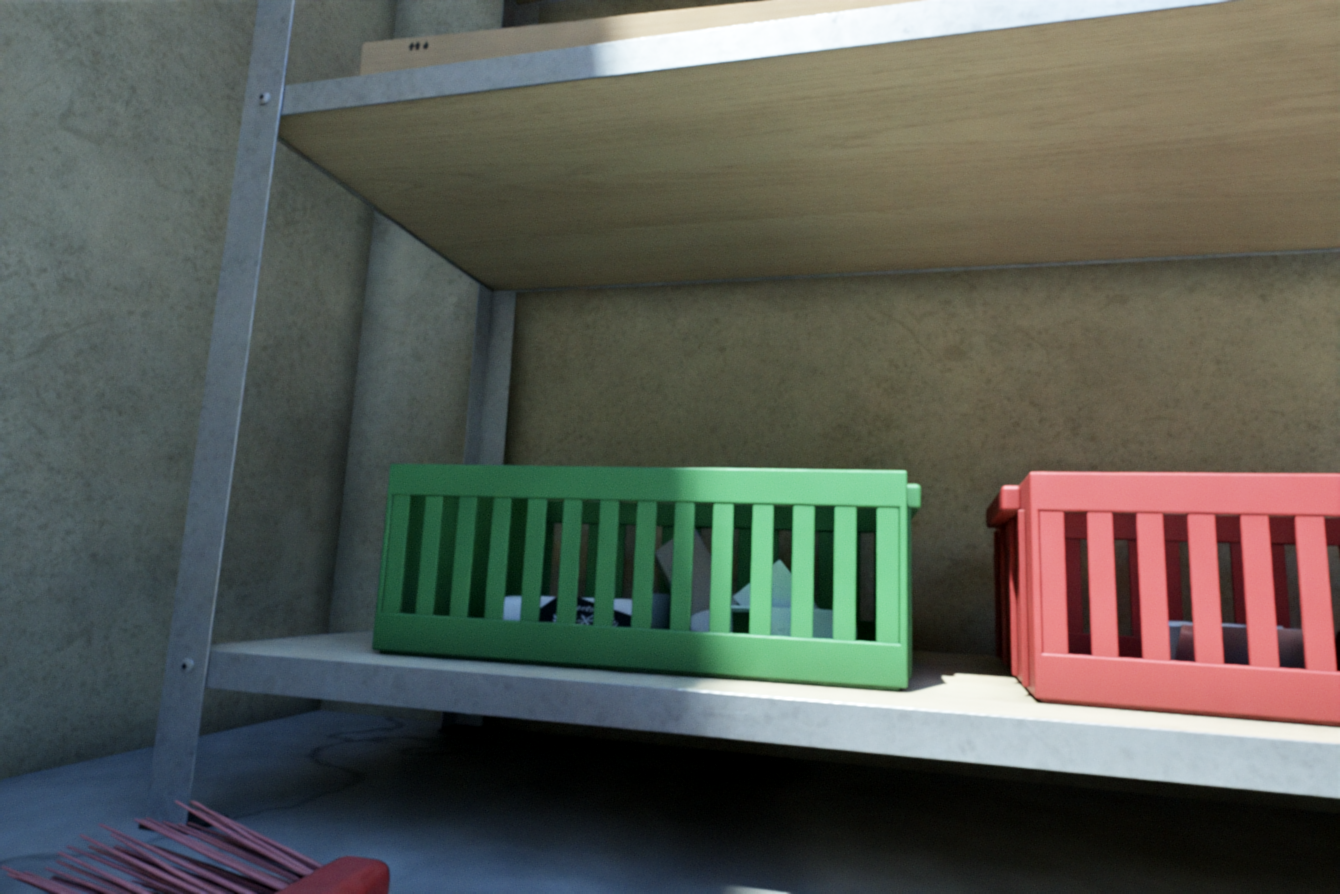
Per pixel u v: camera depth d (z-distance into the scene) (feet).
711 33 1.837
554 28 2.083
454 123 2.142
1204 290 2.810
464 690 1.726
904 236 2.715
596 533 2.920
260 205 2.077
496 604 1.935
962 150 2.163
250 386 3.043
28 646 2.267
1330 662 1.511
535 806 2.171
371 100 2.052
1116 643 1.615
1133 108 1.942
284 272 3.211
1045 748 1.432
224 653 1.892
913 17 1.721
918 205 2.488
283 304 3.206
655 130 2.133
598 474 1.930
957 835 2.083
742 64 1.841
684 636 1.821
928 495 2.929
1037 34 1.698
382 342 3.630
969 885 1.738
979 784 2.631
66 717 2.371
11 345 2.224
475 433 3.309
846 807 2.295
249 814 1.997
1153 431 2.778
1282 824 2.320
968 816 2.259
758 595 1.804
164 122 2.687
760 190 2.437
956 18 1.696
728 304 3.244
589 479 1.932
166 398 2.694
